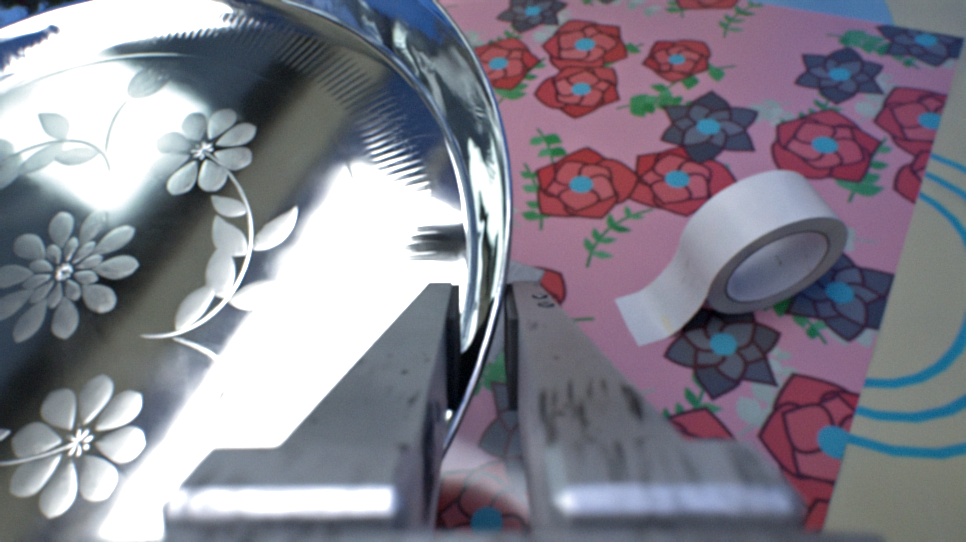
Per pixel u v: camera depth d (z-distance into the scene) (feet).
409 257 0.626
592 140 1.933
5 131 0.760
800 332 1.472
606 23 2.278
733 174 1.783
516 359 0.446
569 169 1.873
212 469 0.207
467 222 0.638
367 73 0.750
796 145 1.818
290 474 0.203
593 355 0.351
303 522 0.192
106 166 0.719
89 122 0.754
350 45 0.775
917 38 2.023
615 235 1.706
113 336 0.615
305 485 0.197
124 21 0.835
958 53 1.959
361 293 0.612
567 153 1.913
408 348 0.365
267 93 0.750
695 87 2.017
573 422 0.267
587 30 2.268
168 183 0.699
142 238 0.667
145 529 0.527
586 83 2.095
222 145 0.718
